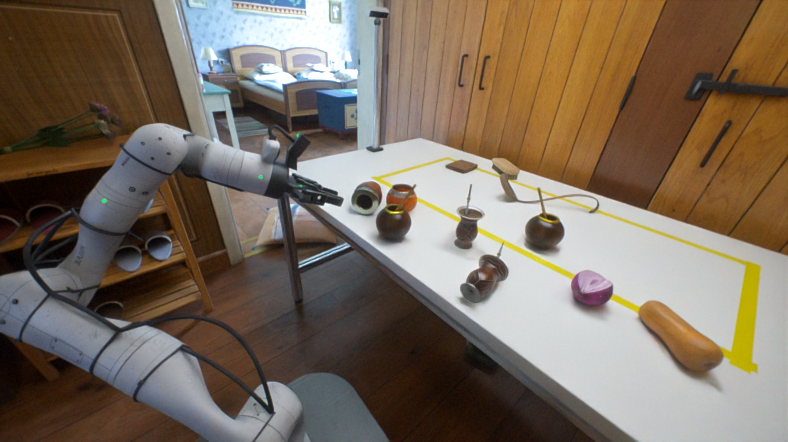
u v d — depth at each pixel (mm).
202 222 1554
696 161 961
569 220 916
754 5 789
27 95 1009
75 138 1027
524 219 908
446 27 1457
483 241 793
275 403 484
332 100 3878
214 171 522
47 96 1039
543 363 491
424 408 1107
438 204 967
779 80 797
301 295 1502
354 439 745
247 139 3885
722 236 876
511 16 1228
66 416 1028
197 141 538
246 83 4958
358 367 1234
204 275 1658
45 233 969
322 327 1397
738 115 868
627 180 1112
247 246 1908
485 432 1047
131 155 456
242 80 5251
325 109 4069
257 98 4668
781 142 826
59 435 980
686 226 918
